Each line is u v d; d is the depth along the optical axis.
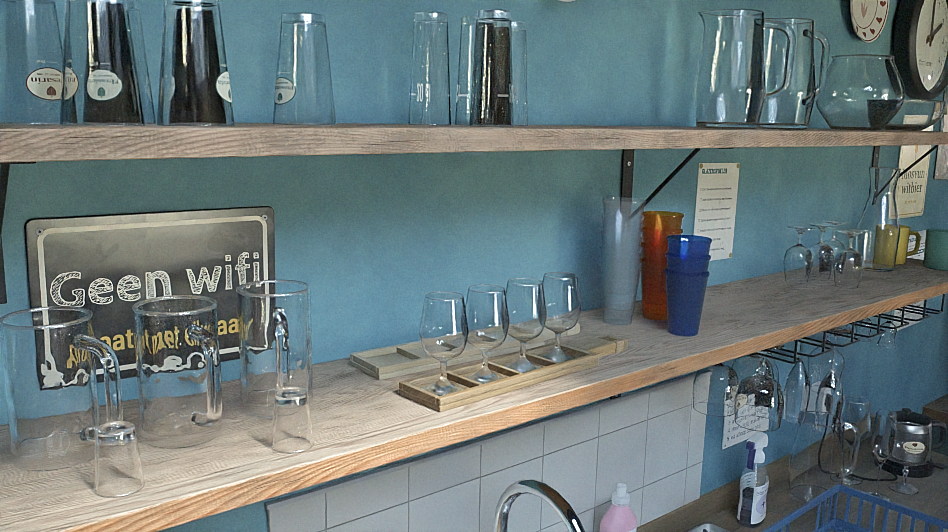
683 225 1.676
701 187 1.693
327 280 1.164
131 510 0.729
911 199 2.350
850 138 1.541
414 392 1.020
